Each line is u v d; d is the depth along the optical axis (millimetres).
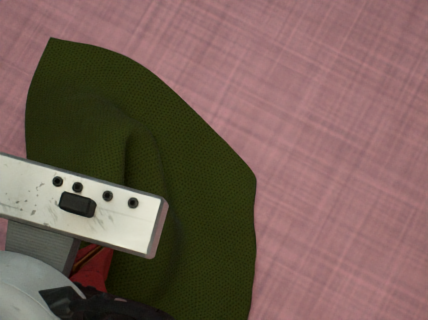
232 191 777
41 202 504
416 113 805
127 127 741
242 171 784
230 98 803
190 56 811
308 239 779
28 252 508
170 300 758
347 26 820
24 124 794
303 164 793
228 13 820
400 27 821
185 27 816
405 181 792
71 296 444
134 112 797
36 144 765
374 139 799
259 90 806
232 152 789
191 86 805
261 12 821
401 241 781
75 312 443
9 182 505
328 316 766
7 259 472
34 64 806
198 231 776
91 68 804
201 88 805
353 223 783
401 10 825
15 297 433
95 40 812
